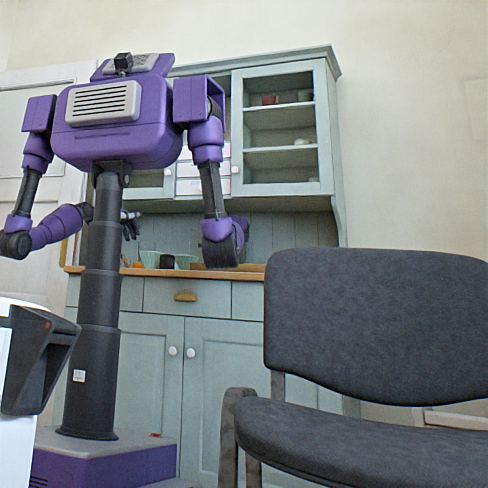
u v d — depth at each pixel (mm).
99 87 2293
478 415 2244
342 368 1229
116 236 2124
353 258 1347
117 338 1988
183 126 2212
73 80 3476
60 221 2559
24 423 1027
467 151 2629
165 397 2365
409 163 2724
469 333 1177
